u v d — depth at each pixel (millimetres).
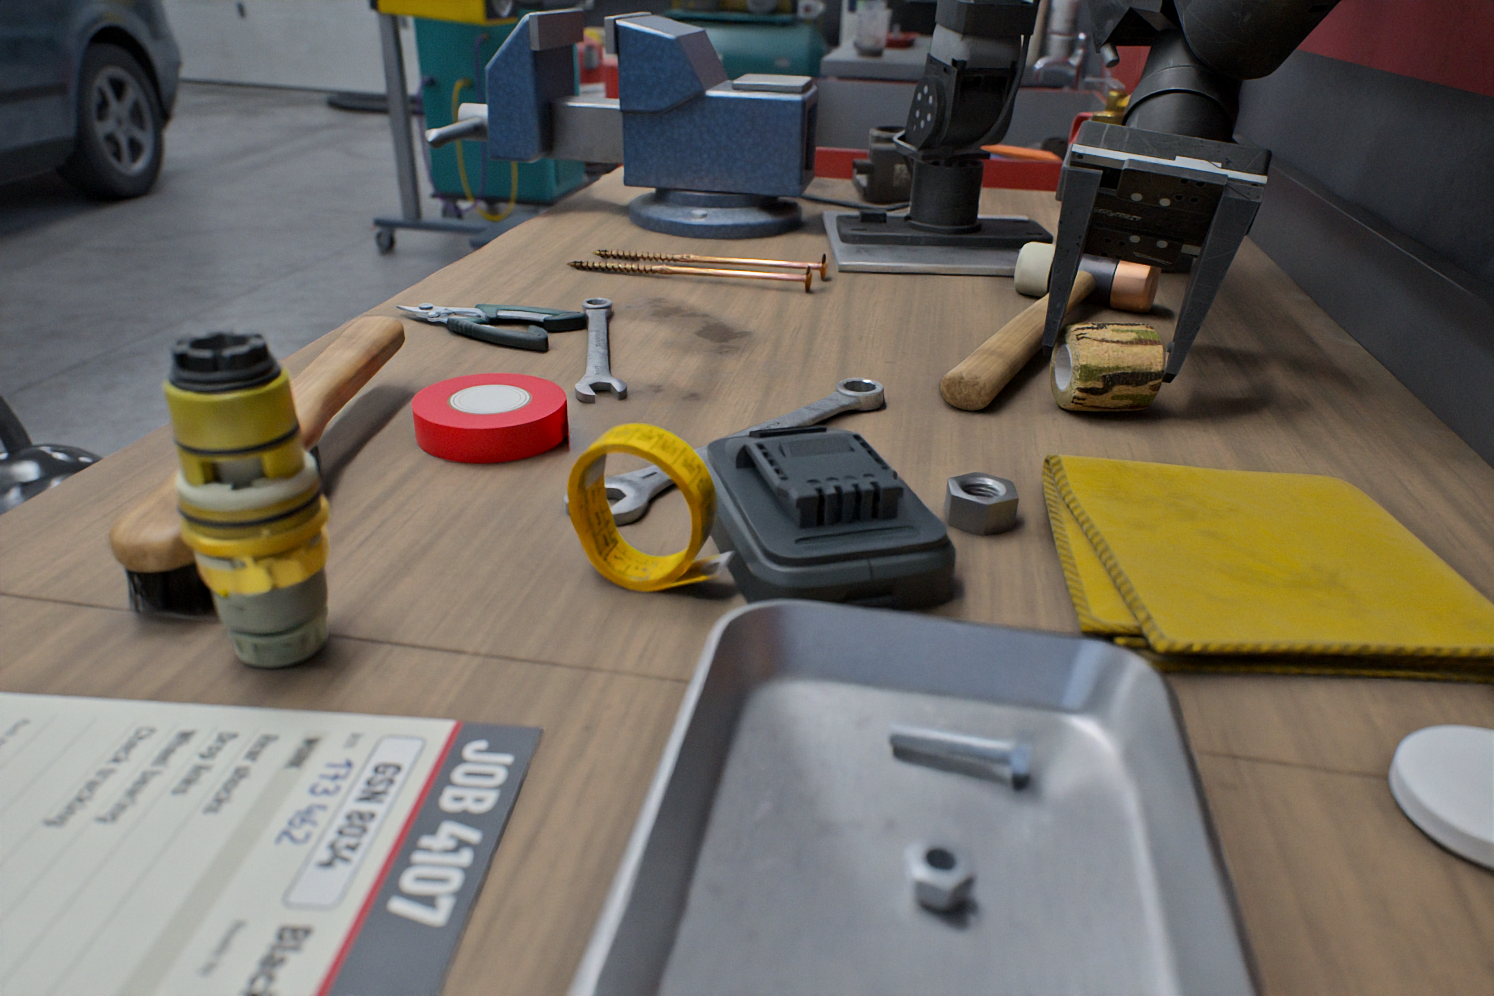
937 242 929
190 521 339
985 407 615
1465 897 298
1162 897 271
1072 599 417
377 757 331
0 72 4150
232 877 288
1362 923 288
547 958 269
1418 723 366
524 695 363
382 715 351
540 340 672
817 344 708
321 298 3791
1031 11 836
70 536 450
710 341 707
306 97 8602
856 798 303
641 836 252
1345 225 792
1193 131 583
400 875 290
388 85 4091
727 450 480
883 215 960
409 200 4282
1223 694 376
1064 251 588
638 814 314
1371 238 743
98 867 290
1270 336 753
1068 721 336
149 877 287
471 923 278
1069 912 269
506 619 403
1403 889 300
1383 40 843
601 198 1111
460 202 5313
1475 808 309
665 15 8328
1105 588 422
